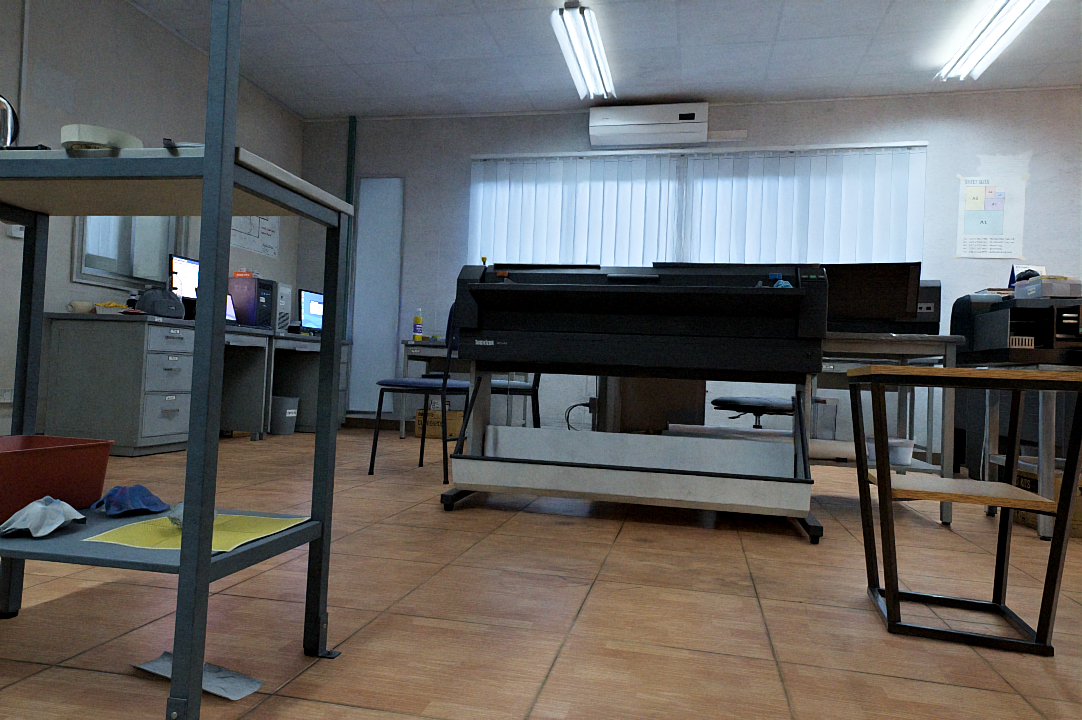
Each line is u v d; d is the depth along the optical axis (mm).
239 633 1360
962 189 5229
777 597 1737
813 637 1473
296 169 6295
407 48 4906
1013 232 5149
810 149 5387
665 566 1975
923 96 5310
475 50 4886
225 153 973
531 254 5826
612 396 3825
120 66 4402
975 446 4343
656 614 1566
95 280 4250
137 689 1120
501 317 2714
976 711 1175
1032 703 1220
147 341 3757
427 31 4651
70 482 1256
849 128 5412
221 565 1003
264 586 1650
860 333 2889
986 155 5209
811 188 5393
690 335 2573
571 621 1496
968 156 5234
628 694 1164
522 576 1814
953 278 5220
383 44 4865
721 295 2378
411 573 1799
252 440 4759
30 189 1237
